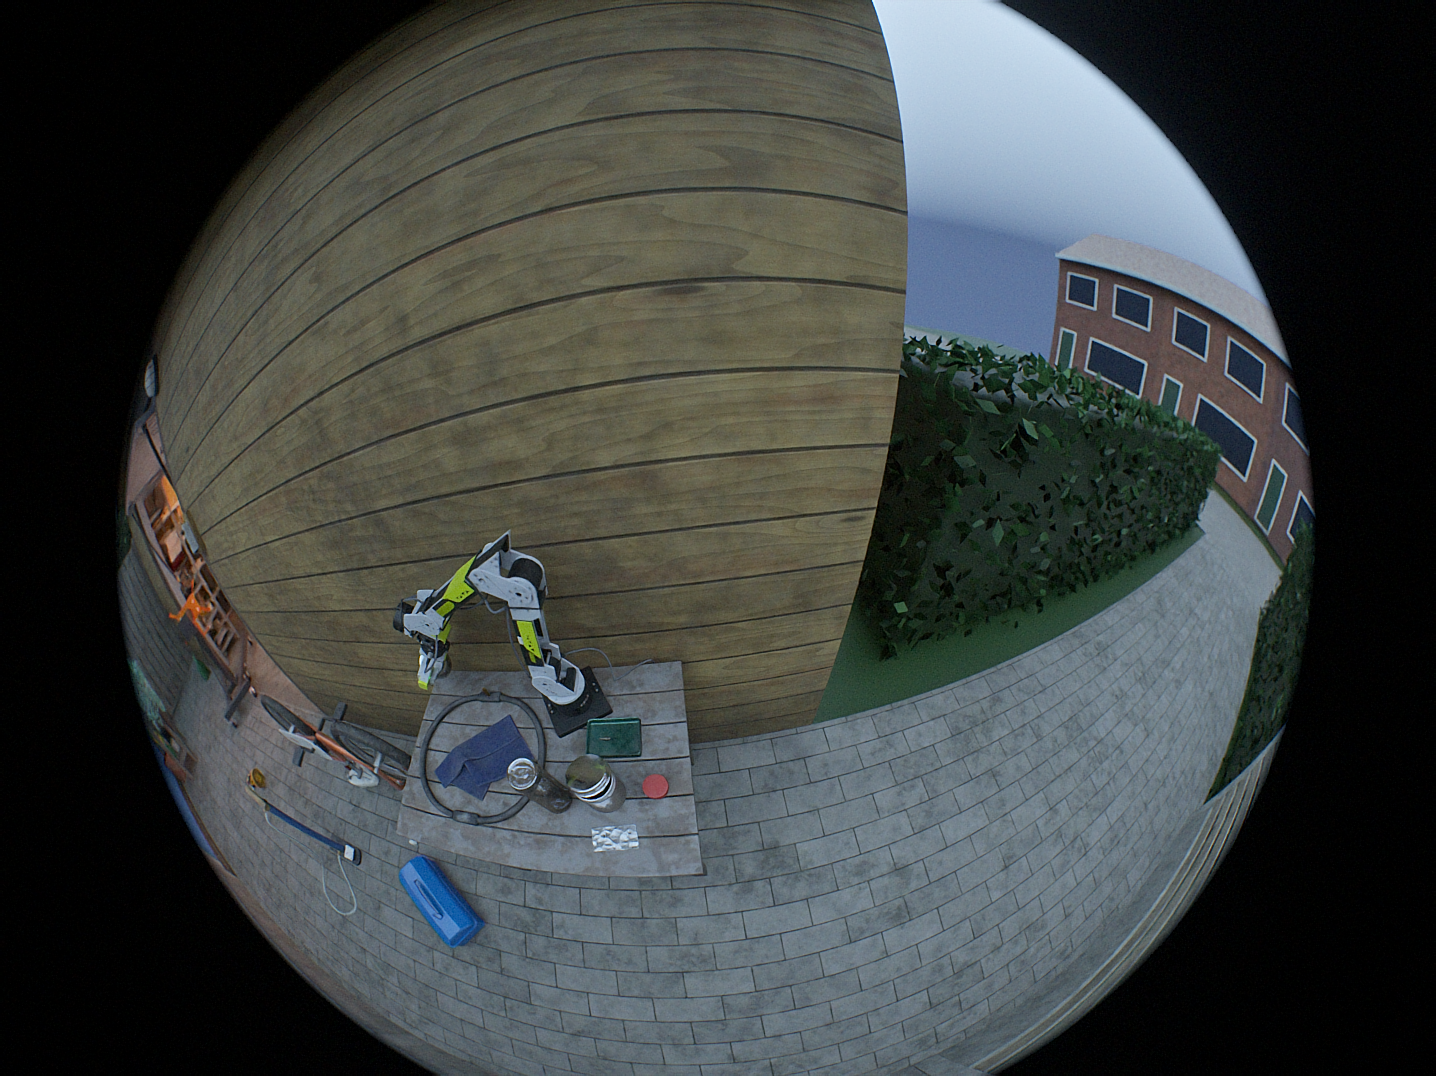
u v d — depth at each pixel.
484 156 0.257
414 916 0.510
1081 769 0.828
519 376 0.483
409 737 1.168
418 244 0.313
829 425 0.600
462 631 0.786
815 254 0.429
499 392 0.490
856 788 1.072
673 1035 0.354
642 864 0.493
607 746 0.691
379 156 0.171
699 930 0.704
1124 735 0.831
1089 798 0.705
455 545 0.639
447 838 0.465
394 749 0.672
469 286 0.382
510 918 0.651
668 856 0.508
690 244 0.408
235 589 0.556
